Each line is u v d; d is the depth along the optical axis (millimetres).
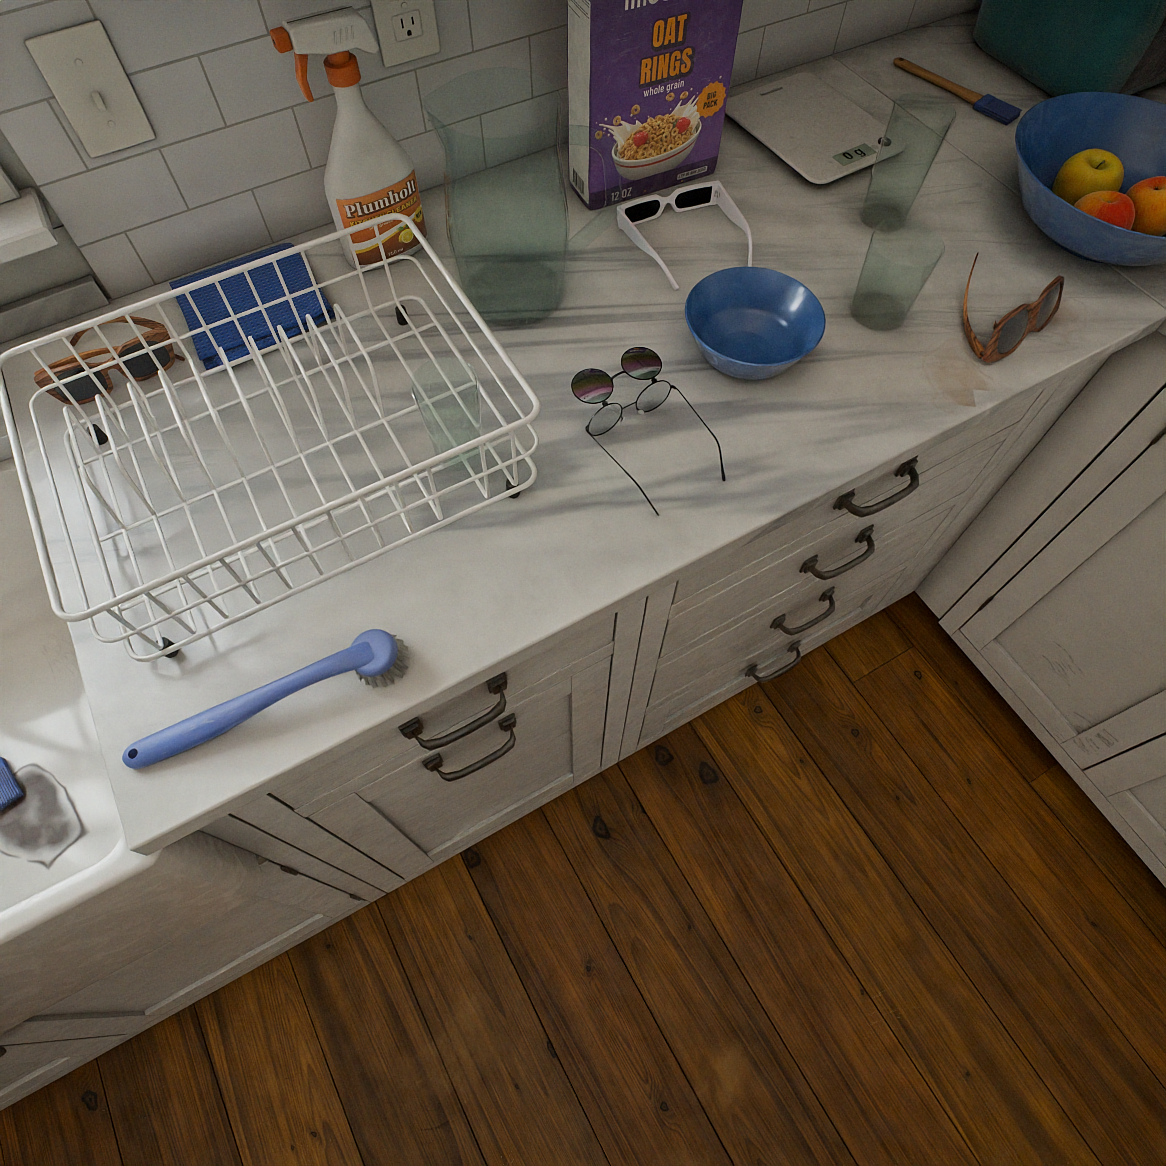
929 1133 1260
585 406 825
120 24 704
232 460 790
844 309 897
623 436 805
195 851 698
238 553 710
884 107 1098
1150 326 896
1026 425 1083
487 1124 1268
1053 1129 1261
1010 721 1604
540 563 731
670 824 1505
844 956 1391
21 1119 1266
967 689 1639
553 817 1511
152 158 808
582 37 814
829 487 774
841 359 858
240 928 1087
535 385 839
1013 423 1042
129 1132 1259
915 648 1685
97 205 816
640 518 756
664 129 927
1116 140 976
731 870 1463
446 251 945
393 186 853
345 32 720
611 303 901
